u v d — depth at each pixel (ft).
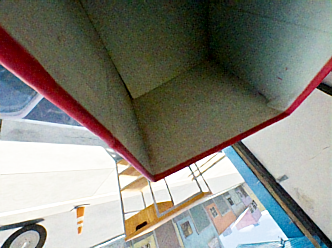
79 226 8.100
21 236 7.239
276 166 3.630
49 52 0.213
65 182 6.135
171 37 0.973
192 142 0.768
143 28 0.840
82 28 0.468
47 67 0.193
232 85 1.004
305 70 0.620
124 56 0.868
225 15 0.896
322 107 3.210
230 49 0.987
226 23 0.918
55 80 0.200
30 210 6.608
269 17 0.662
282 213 8.341
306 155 3.257
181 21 0.952
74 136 4.449
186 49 1.091
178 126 0.844
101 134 0.276
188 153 0.732
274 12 0.633
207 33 1.133
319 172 3.057
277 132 3.750
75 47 0.327
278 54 0.695
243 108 0.860
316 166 3.107
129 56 0.884
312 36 0.548
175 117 0.888
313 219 2.995
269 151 3.802
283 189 3.437
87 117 0.240
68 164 5.330
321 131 3.151
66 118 1.219
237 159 10.820
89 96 0.294
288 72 0.689
